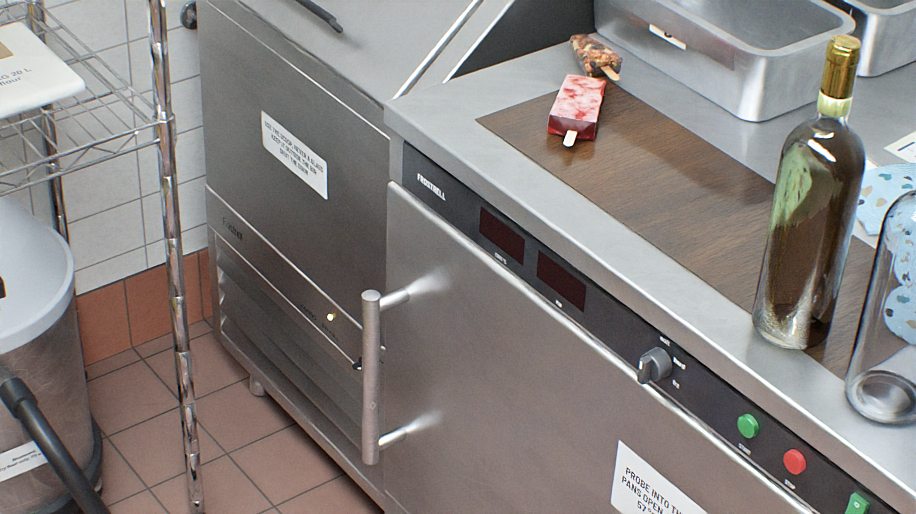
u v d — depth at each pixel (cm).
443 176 169.1
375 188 200.5
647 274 148.3
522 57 182.8
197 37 253.8
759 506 142.8
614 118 171.9
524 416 171.8
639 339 149.9
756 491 142.5
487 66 190.6
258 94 219.0
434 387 186.4
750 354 139.0
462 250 170.6
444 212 171.4
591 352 157.0
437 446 190.9
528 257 160.9
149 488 248.4
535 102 174.0
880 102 178.4
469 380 179.0
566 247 153.7
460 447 186.2
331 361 230.4
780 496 139.9
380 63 193.4
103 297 267.8
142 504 245.4
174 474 251.4
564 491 170.2
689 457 149.3
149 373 271.9
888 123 174.4
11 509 223.4
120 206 261.2
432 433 190.8
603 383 157.1
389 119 173.1
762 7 183.1
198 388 269.2
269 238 231.9
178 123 260.3
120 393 267.1
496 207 161.6
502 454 178.5
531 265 160.9
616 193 159.4
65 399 222.6
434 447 191.6
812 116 174.8
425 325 183.1
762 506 142.5
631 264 149.6
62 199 247.6
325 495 249.3
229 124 230.2
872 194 160.3
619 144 167.4
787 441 136.8
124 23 243.3
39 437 205.6
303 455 256.7
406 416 194.9
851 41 124.4
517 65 181.2
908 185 158.8
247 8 212.7
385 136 194.0
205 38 227.3
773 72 168.1
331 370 230.2
